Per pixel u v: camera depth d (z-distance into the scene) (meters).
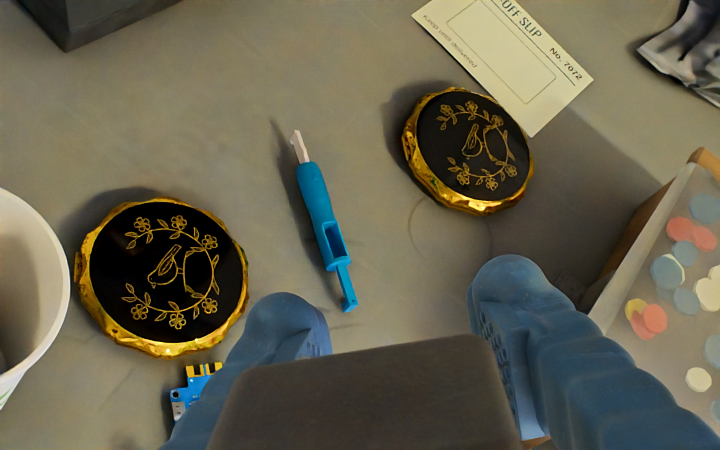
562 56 0.653
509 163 0.580
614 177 0.627
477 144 0.577
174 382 0.468
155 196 0.505
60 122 0.504
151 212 0.484
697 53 0.692
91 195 0.493
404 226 0.553
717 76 0.681
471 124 0.582
